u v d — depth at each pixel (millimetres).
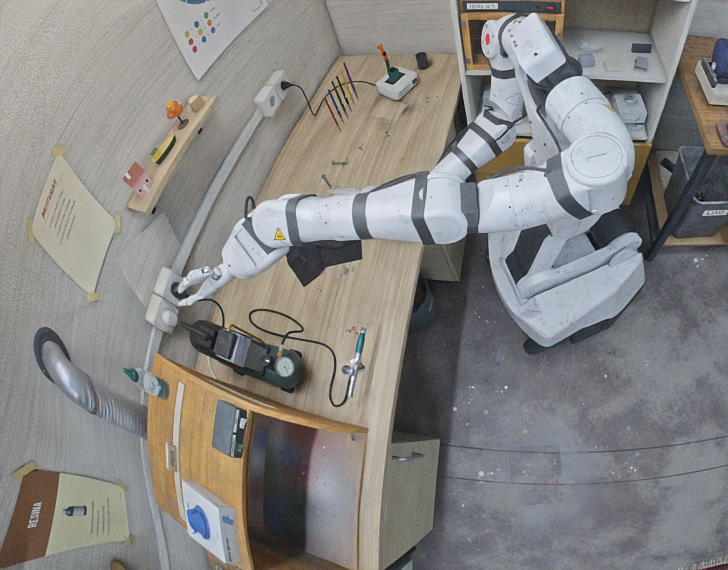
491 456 1192
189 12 736
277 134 1234
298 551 379
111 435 214
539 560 866
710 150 1084
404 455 793
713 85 1165
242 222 547
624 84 1769
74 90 370
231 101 973
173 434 334
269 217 540
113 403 255
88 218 418
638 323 1571
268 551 297
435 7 1509
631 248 1332
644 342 1510
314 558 378
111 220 499
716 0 1401
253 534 347
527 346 1383
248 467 497
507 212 577
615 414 1304
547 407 1334
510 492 1088
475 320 1589
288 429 639
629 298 1512
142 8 560
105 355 359
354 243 1014
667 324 1560
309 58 1414
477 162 988
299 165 1205
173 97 726
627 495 1060
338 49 1653
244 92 1033
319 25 1460
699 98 1232
